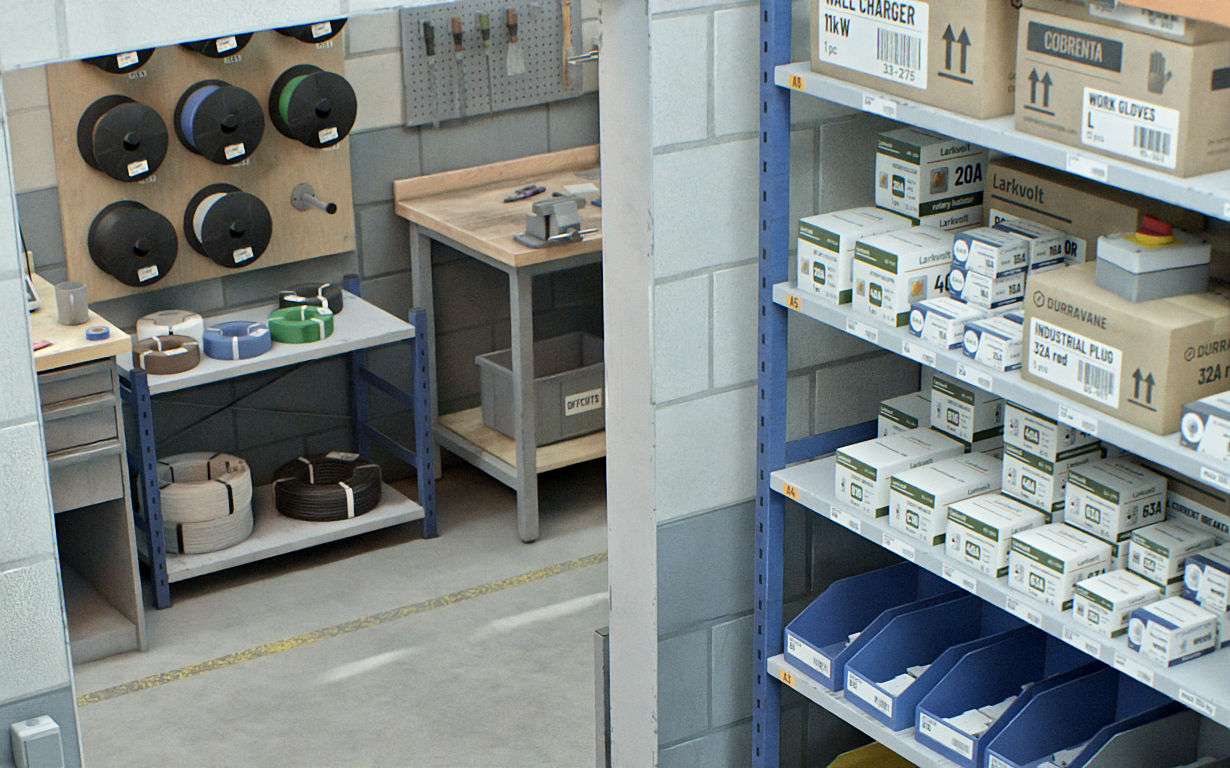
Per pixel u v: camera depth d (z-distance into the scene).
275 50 6.700
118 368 6.594
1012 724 3.824
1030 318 3.465
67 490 6.152
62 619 3.699
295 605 6.676
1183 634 3.383
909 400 4.165
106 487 6.205
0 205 3.399
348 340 6.685
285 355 6.594
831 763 4.418
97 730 6.044
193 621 6.609
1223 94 3.102
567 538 7.021
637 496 4.244
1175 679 3.361
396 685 6.202
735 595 4.381
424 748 5.886
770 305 3.995
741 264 4.109
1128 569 3.570
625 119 3.964
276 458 7.227
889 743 4.017
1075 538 3.612
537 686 6.164
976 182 3.918
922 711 3.940
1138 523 3.595
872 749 4.462
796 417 4.296
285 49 6.714
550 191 7.124
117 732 6.030
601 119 4.029
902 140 3.871
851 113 4.106
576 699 6.089
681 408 4.156
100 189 6.592
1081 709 3.906
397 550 6.993
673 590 4.301
